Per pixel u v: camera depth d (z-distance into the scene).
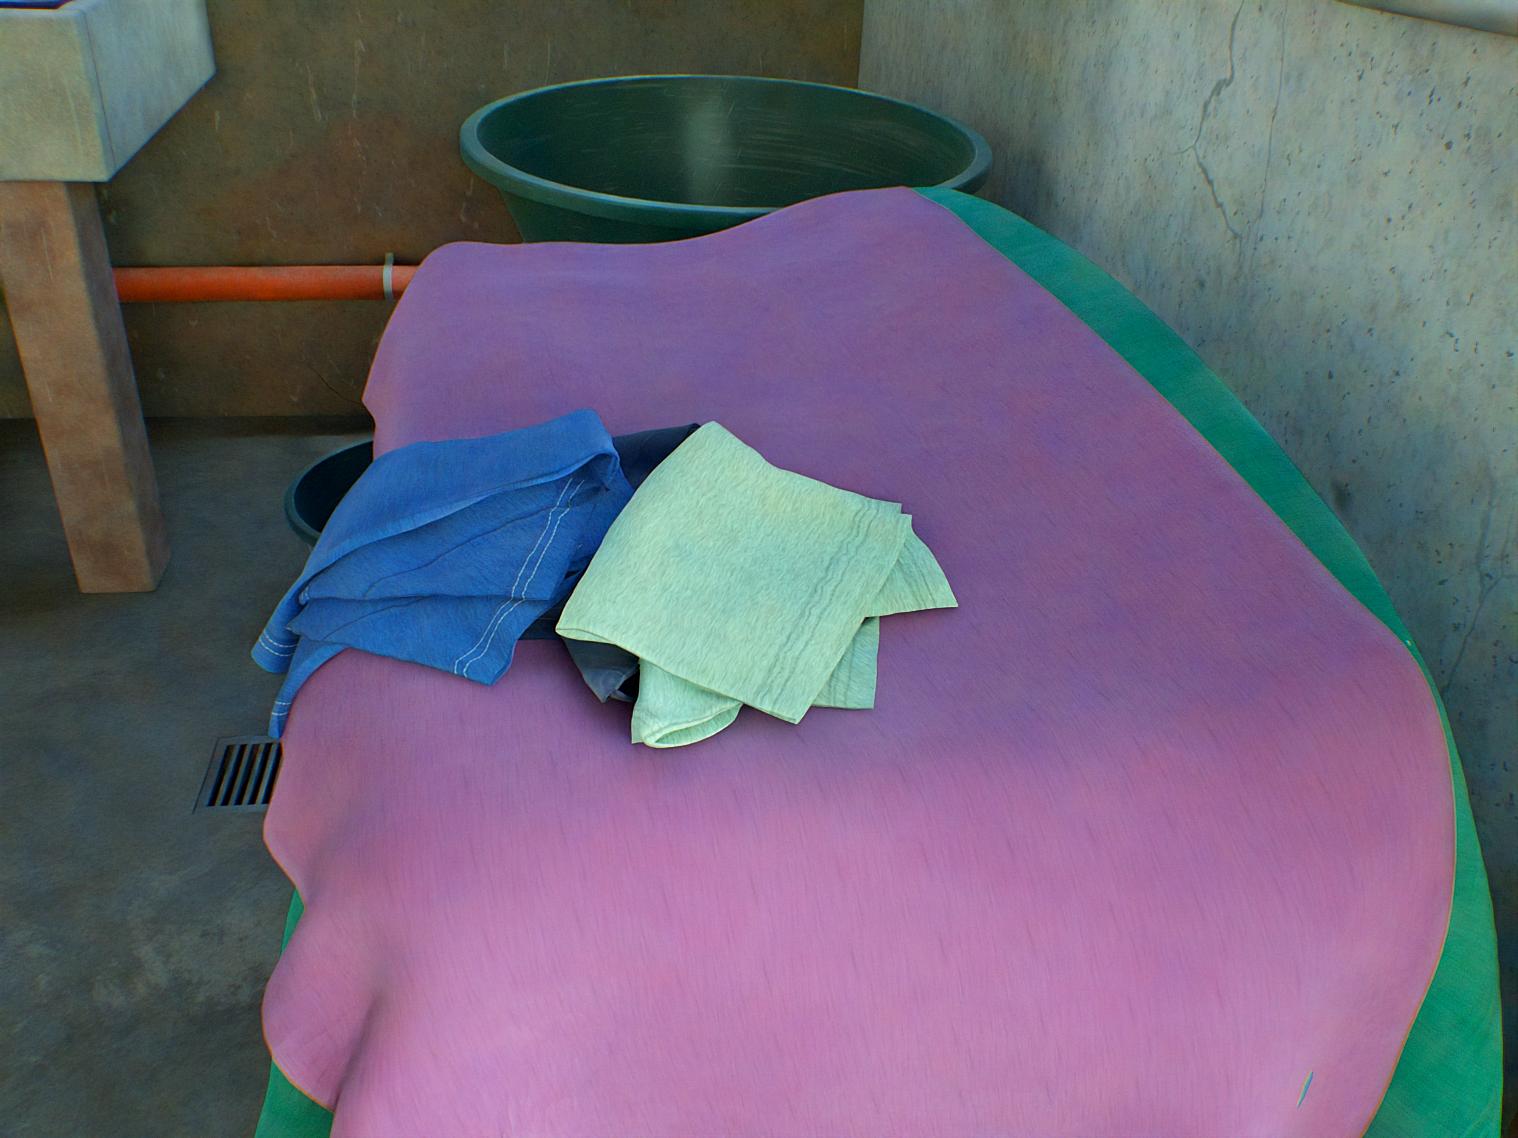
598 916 0.484
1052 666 0.583
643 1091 0.526
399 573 0.619
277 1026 0.513
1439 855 0.538
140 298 2.372
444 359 0.876
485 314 0.927
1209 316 1.068
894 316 0.897
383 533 0.645
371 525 0.656
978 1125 0.520
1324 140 0.897
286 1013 0.513
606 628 0.560
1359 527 0.867
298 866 0.560
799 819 0.501
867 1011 0.496
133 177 2.342
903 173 1.589
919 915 0.494
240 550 2.185
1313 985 0.507
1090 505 0.674
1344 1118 0.585
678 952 0.490
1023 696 0.564
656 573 0.587
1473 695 0.758
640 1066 0.518
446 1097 0.493
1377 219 0.839
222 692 1.871
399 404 0.836
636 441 0.698
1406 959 0.547
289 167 2.363
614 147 1.645
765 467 0.653
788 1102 0.518
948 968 0.493
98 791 1.692
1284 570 0.607
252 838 1.634
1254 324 0.997
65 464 1.944
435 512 0.645
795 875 0.493
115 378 1.912
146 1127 1.299
